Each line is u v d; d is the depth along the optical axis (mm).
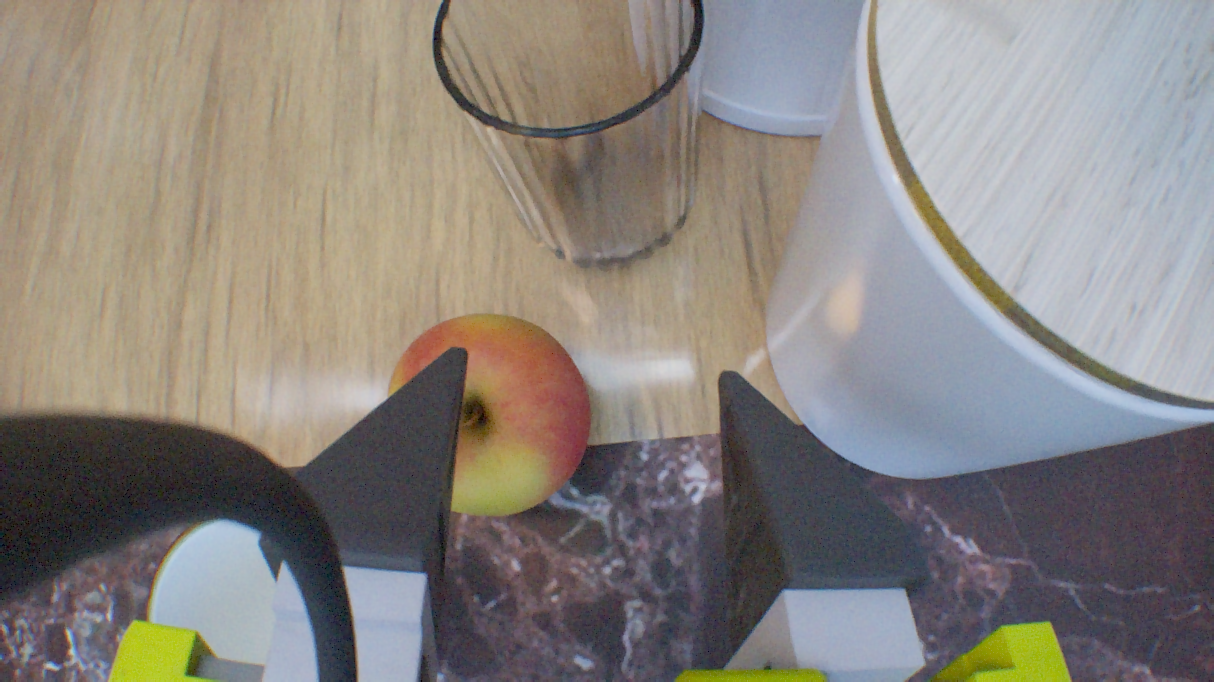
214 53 298
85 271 277
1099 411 93
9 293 280
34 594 245
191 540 176
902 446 171
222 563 195
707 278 248
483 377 192
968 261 89
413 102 278
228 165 281
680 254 251
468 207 263
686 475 233
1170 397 81
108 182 287
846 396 170
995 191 89
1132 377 82
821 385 183
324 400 251
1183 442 217
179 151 286
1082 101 91
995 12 96
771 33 204
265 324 261
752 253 248
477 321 200
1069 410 98
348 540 102
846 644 106
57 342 270
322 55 289
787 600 110
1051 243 87
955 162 91
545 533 233
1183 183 87
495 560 232
